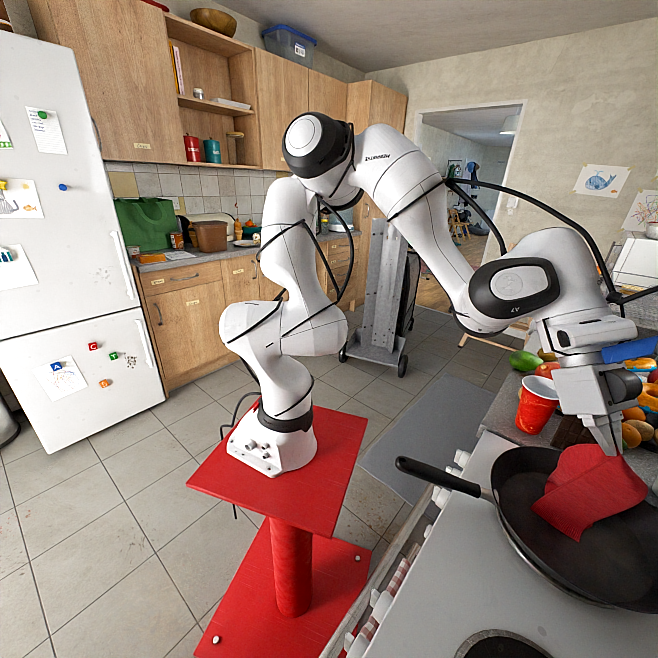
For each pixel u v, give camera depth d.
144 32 1.568
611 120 2.228
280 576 0.943
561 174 2.499
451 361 2.634
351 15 2.112
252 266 2.238
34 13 1.437
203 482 0.667
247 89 2.149
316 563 1.202
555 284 0.406
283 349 0.579
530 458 0.554
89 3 1.393
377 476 1.570
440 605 0.383
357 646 0.384
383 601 0.426
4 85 1.090
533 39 2.334
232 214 2.597
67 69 1.193
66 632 1.004
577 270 0.409
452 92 2.799
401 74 3.024
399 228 0.538
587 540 0.449
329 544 1.267
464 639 0.355
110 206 1.433
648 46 2.018
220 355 2.272
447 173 7.180
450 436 1.845
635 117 2.151
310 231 0.575
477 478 0.550
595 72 2.203
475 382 2.369
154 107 1.698
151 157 1.762
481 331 0.518
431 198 0.487
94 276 1.472
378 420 1.951
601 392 0.380
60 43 1.365
